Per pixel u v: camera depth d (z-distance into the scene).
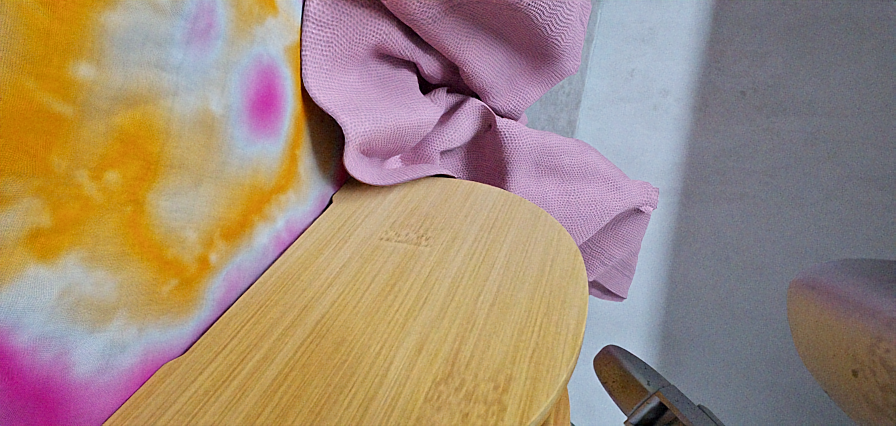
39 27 0.108
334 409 0.132
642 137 0.586
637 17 0.610
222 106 0.155
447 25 0.213
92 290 0.126
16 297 0.111
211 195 0.156
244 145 0.165
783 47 0.564
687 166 0.569
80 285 0.123
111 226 0.127
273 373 0.143
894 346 0.052
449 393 0.134
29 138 0.108
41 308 0.116
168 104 0.137
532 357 0.142
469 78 0.249
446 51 0.230
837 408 0.503
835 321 0.059
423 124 0.224
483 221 0.197
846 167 0.531
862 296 0.058
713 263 0.547
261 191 0.177
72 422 0.128
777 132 0.552
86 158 0.119
